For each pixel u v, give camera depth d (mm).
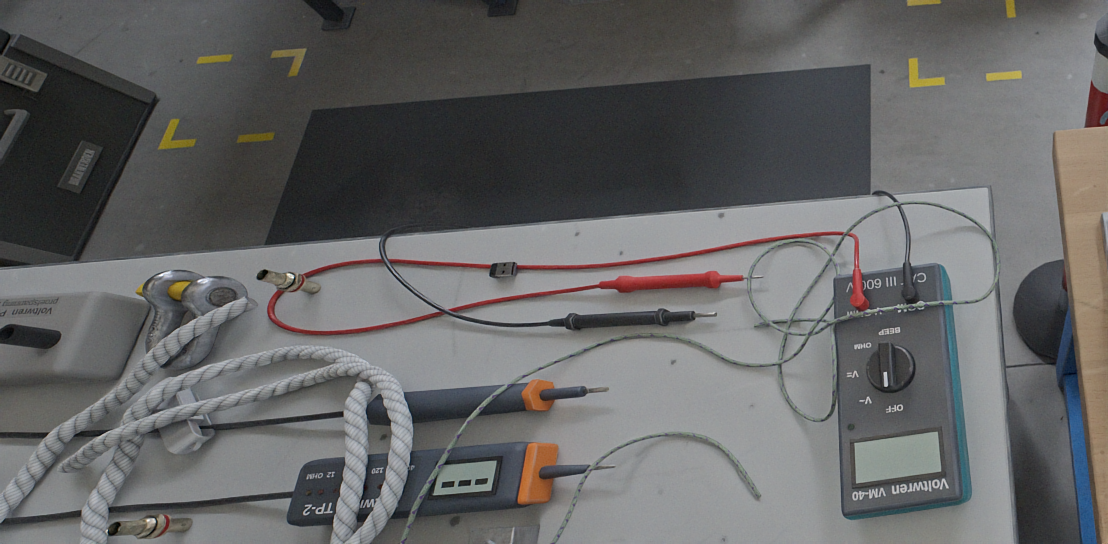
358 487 382
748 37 1658
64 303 429
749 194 1493
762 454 416
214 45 1688
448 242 474
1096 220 469
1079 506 1065
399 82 1632
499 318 453
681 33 1667
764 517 402
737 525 401
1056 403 1313
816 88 1592
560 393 417
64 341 420
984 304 448
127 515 411
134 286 468
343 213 1499
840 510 403
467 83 1627
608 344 444
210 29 1707
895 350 387
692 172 1517
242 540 405
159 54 1681
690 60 1636
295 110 1609
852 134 1544
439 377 439
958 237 466
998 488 405
